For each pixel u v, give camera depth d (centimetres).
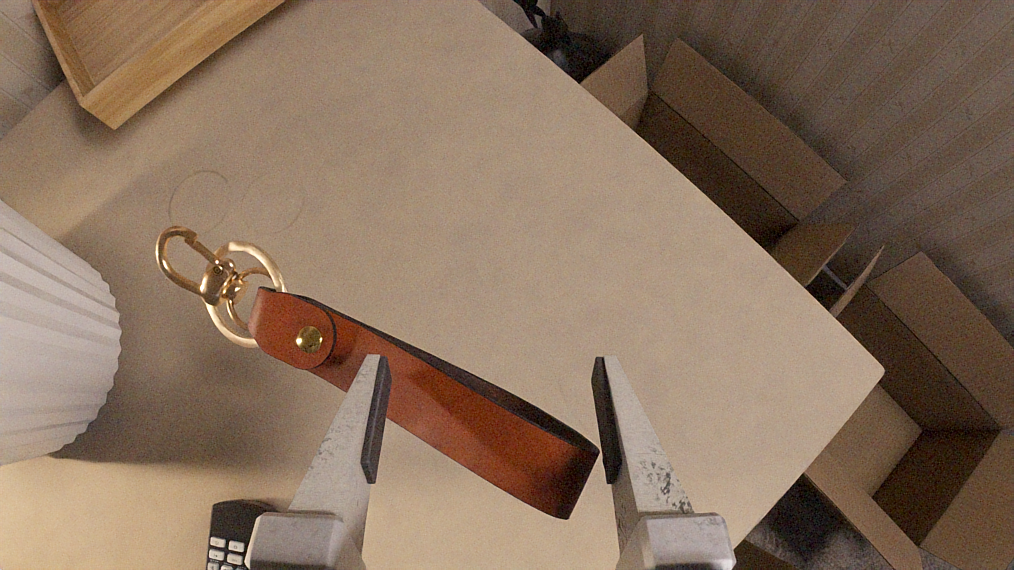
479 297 41.2
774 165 88.4
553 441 13.1
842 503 70.8
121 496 38.7
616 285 40.8
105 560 37.4
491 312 40.8
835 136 79.1
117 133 47.5
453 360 40.1
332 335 15.8
